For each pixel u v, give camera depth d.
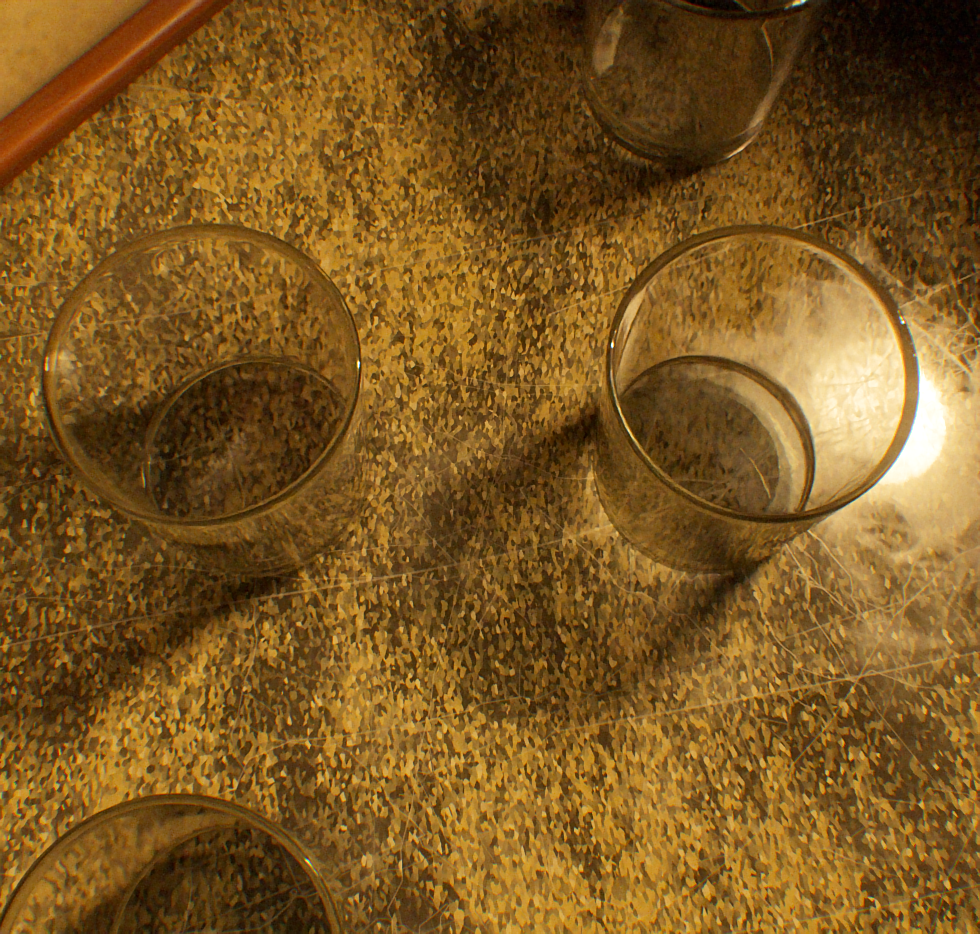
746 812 0.379
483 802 0.378
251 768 0.379
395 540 0.399
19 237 0.425
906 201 0.437
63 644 0.387
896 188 0.439
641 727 0.385
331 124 0.440
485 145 0.439
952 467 0.411
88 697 0.383
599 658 0.391
